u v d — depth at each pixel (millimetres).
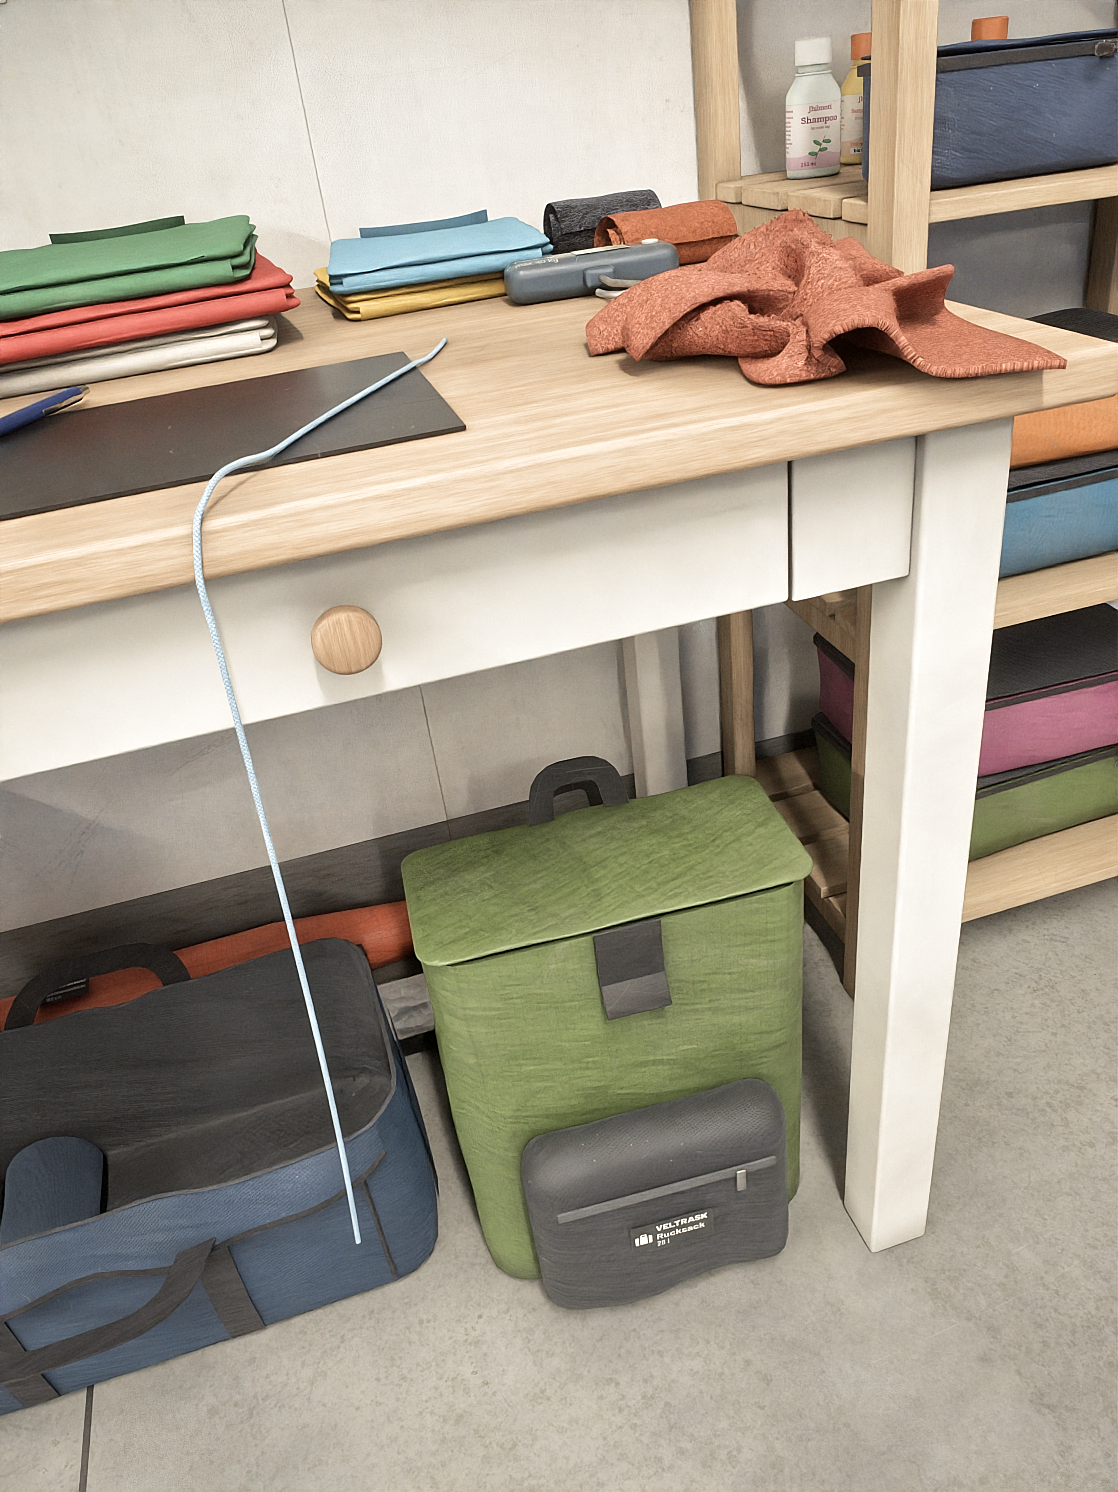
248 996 1100
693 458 518
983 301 1266
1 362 729
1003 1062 1135
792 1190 1012
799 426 525
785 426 523
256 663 550
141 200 990
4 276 763
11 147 943
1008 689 1159
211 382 718
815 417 525
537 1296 974
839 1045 1180
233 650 543
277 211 1025
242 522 475
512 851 874
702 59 1030
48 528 487
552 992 807
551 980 801
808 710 1488
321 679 564
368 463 515
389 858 1419
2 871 1278
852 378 549
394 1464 863
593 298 822
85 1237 841
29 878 1292
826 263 558
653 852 849
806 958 1298
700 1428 862
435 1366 929
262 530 479
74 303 737
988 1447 824
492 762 1390
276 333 819
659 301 581
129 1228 850
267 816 1339
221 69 958
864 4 1075
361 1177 889
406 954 1342
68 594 469
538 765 1412
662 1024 847
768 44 1069
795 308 573
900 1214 950
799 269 583
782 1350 907
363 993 1130
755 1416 865
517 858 866
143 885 1339
